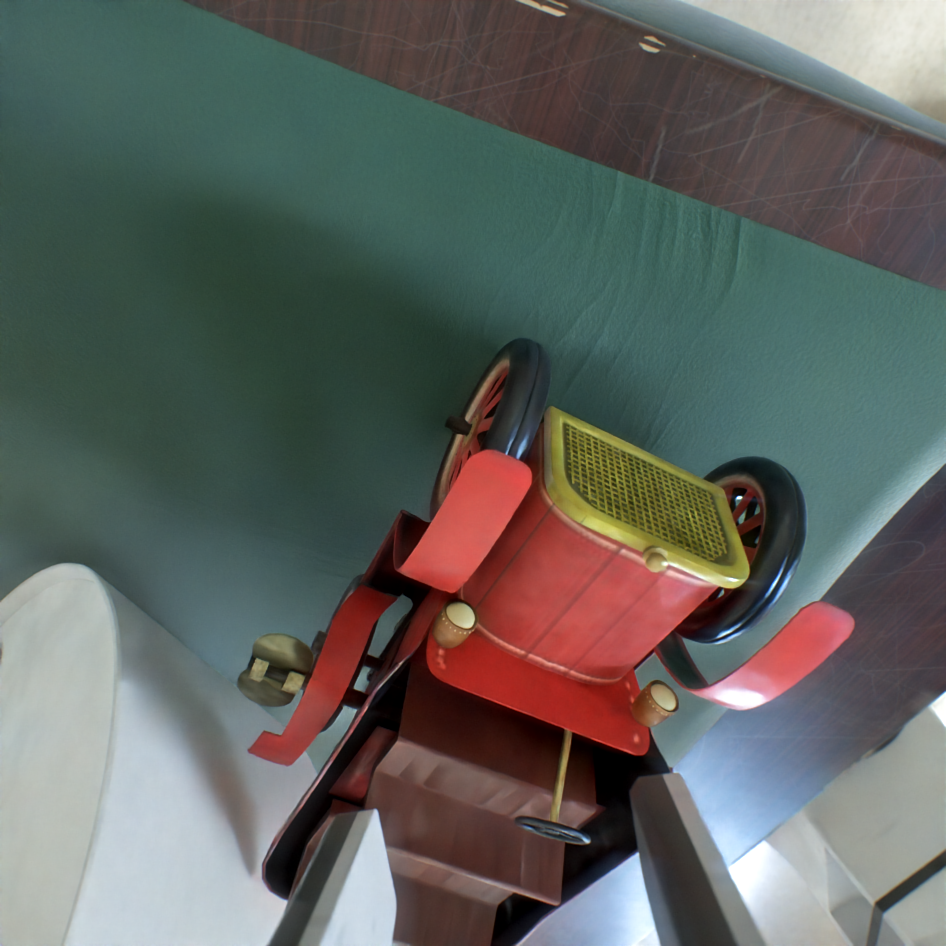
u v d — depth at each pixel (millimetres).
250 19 162
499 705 187
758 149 162
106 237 198
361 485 237
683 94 158
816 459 205
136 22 165
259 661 185
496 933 215
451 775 173
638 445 212
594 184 171
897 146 158
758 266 175
